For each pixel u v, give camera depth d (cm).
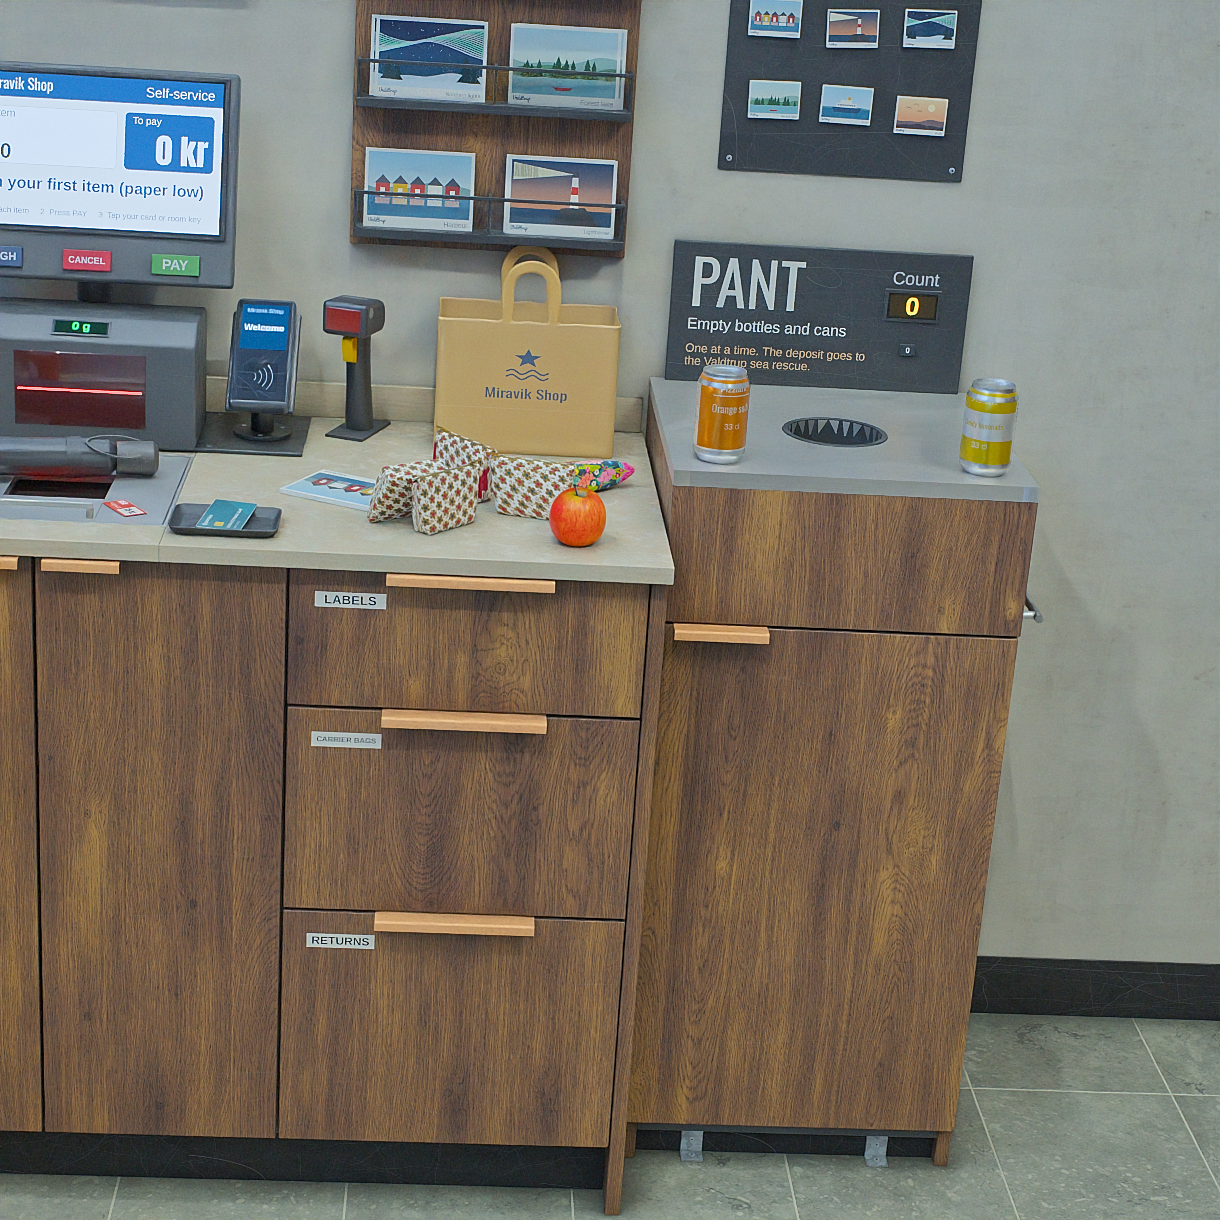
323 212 326.7
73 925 297.9
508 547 286.7
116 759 290.5
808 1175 328.5
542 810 295.7
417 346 333.8
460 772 293.4
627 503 306.6
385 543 285.1
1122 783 362.5
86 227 311.6
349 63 320.1
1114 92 326.6
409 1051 306.4
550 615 287.0
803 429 320.4
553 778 294.3
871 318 334.3
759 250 330.2
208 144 311.7
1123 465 345.1
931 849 313.6
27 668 285.9
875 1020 322.0
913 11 320.5
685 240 329.3
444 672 288.8
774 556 298.5
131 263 312.8
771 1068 323.8
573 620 287.3
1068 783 362.0
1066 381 340.3
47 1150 315.6
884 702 306.1
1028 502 297.8
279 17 317.6
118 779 291.4
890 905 316.2
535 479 296.4
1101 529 348.3
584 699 290.9
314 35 318.6
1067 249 333.7
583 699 290.9
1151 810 364.3
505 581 282.7
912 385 337.9
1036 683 356.1
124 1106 307.1
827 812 311.0
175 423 313.3
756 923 316.1
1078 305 336.6
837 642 302.9
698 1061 322.8
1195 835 366.1
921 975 320.0
